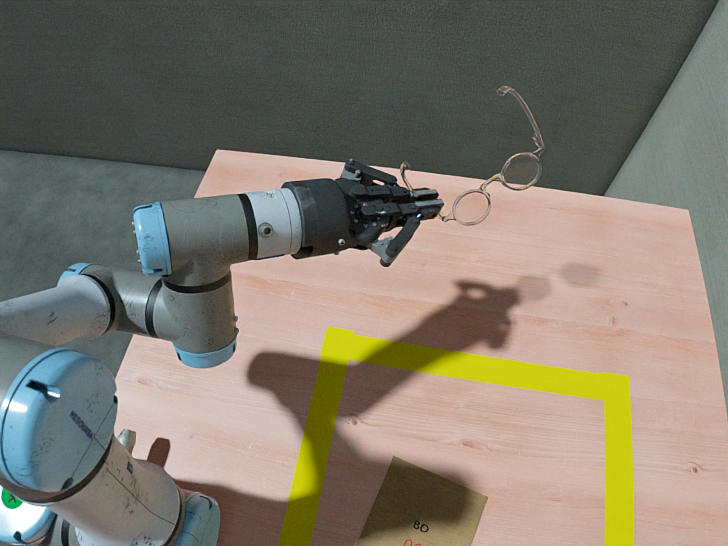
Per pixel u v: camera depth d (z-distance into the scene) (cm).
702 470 54.3
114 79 155.5
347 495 55.1
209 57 140.9
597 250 71.9
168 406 61.1
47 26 138.4
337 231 42.1
